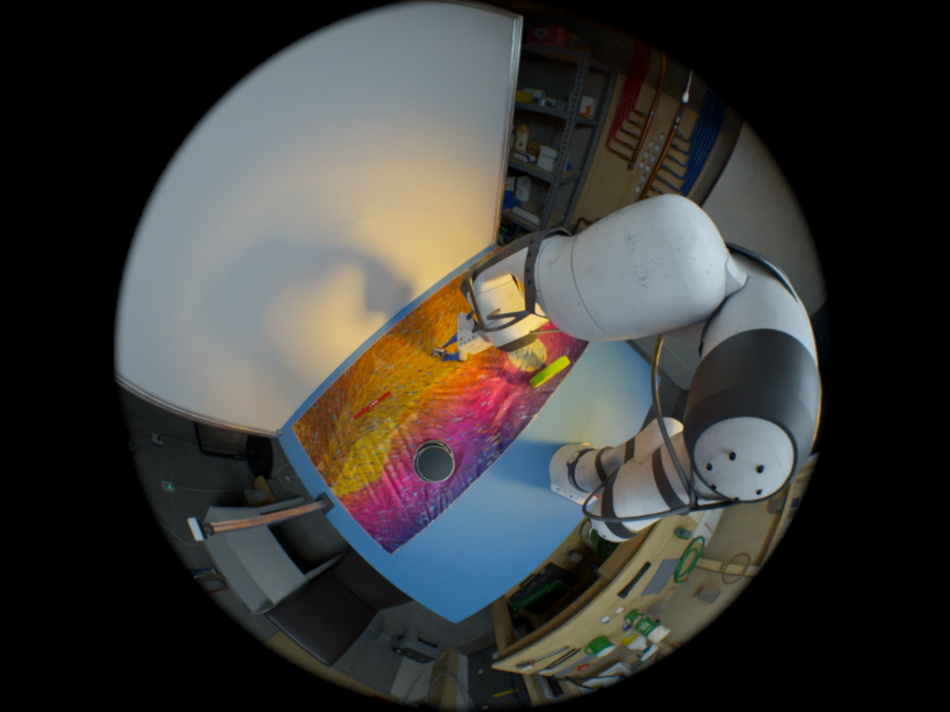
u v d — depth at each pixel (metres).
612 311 0.136
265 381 0.438
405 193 0.438
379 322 0.726
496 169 0.575
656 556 0.330
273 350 0.418
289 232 0.287
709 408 0.056
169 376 0.130
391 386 0.668
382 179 0.363
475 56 0.161
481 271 0.334
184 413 0.177
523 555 0.468
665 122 0.345
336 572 0.568
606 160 0.846
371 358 0.702
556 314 0.200
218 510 0.307
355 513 0.502
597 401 0.661
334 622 0.267
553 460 0.579
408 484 0.554
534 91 0.624
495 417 0.640
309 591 0.354
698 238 0.064
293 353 0.486
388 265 0.581
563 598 0.664
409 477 0.563
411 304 0.788
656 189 0.722
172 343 0.129
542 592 0.648
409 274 0.680
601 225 0.127
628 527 0.199
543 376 0.574
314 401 0.634
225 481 0.725
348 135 0.223
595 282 0.136
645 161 0.661
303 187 0.244
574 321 0.180
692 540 0.316
